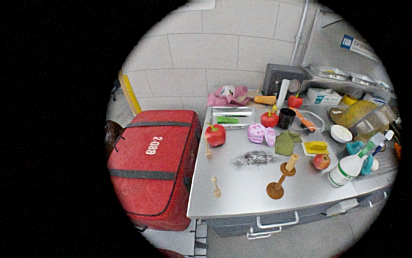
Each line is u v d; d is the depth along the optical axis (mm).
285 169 311
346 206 555
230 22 631
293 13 622
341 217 1174
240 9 590
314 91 854
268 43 731
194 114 887
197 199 364
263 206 374
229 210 355
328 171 486
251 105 753
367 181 467
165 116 794
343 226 1109
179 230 558
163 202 455
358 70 852
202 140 525
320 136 628
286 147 530
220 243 949
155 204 443
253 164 473
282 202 387
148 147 600
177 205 499
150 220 416
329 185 443
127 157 546
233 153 497
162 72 762
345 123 688
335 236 1043
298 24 666
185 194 577
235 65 803
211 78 843
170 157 595
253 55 773
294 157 276
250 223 547
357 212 1212
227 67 806
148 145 610
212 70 807
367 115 554
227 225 530
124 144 604
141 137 641
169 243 569
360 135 620
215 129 486
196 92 898
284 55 790
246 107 669
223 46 715
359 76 859
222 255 889
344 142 619
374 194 557
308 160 514
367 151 306
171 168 557
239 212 354
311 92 875
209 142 479
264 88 853
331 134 621
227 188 400
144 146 598
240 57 772
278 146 541
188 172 642
